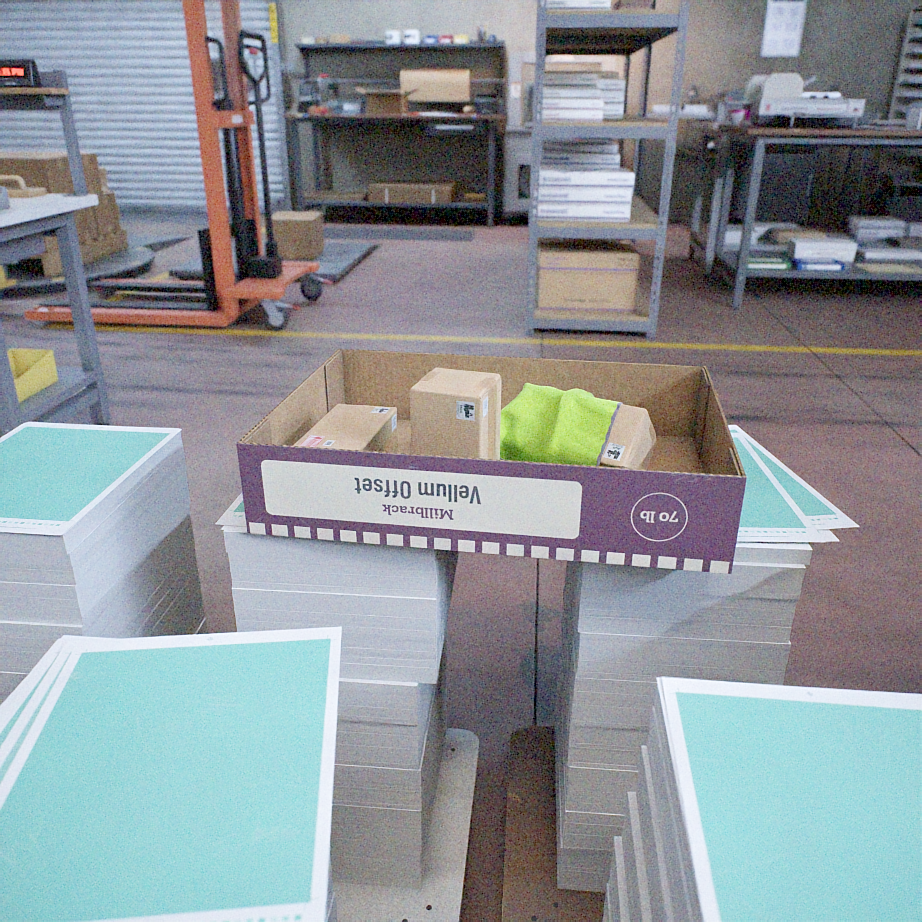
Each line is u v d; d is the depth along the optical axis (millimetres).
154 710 629
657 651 903
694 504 766
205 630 1265
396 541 837
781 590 856
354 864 1062
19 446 1076
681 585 864
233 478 2396
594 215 3688
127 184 7799
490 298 4570
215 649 698
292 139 7543
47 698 641
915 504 2265
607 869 1051
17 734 606
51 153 5006
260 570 889
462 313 4248
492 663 1618
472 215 7674
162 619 1114
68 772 571
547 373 1093
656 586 867
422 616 894
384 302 4467
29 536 868
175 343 3703
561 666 1246
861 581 1901
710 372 3351
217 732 607
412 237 6517
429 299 4539
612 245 3961
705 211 7467
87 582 915
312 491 829
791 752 581
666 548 790
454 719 1471
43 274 4746
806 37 6826
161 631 1113
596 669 920
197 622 1238
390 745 973
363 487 818
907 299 4602
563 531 801
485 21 6998
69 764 578
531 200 3602
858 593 1854
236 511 911
